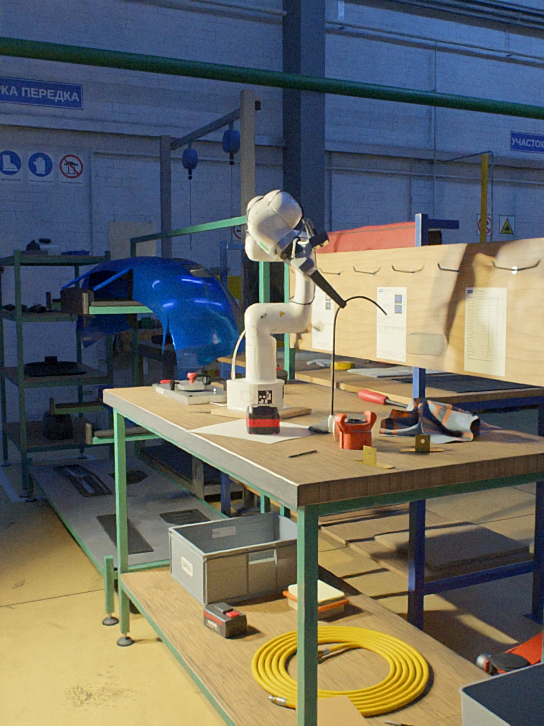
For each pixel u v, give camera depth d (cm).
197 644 212.5
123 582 261.3
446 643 268.1
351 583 322.6
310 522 141.8
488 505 435.3
